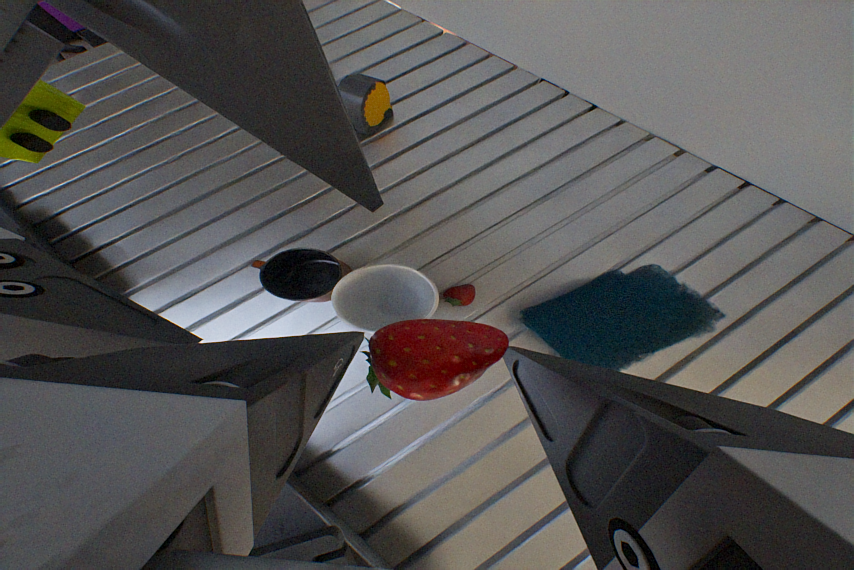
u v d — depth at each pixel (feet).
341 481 0.855
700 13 0.799
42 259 0.225
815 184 0.969
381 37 1.343
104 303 0.224
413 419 0.897
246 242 1.073
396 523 0.824
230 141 1.199
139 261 1.062
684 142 1.113
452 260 1.035
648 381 0.190
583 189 1.101
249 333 1.019
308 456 0.875
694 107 0.996
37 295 0.196
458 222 1.075
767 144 0.957
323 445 0.883
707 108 0.975
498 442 0.888
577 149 1.154
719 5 0.765
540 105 1.220
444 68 1.280
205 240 1.079
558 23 1.034
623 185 1.145
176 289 1.029
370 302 0.945
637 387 0.170
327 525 0.728
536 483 0.843
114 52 1.353
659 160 1.128
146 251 1.075
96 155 1.195
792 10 0.701
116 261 1.064
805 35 0.720
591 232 1.052
